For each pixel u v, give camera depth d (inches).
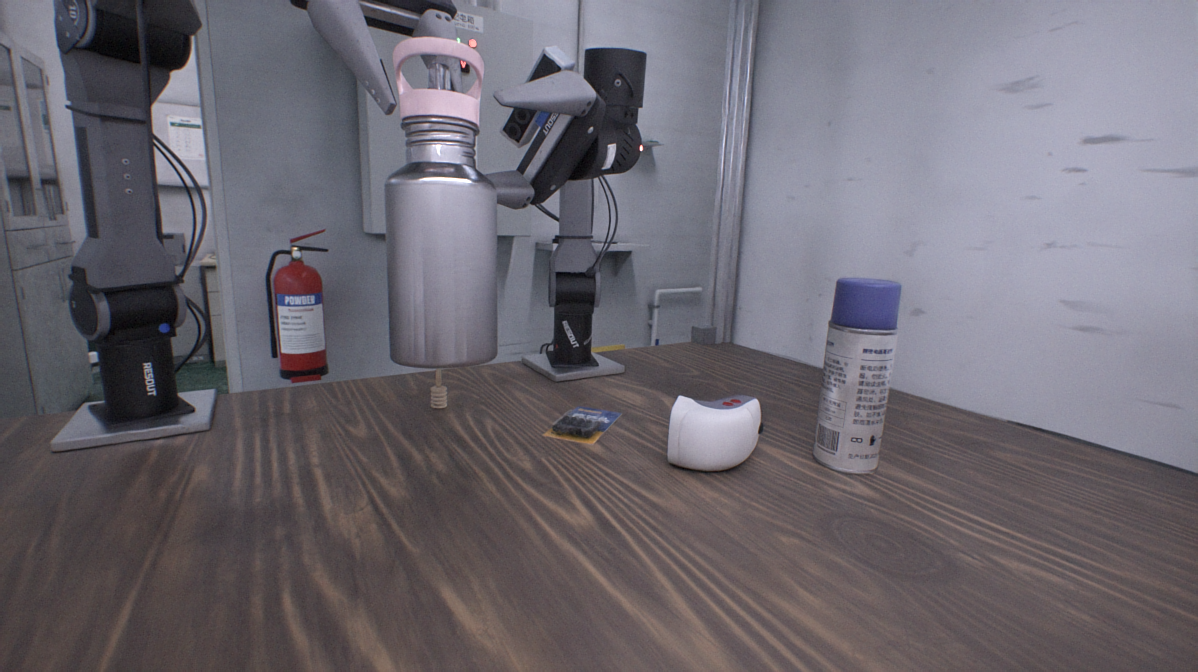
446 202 12.88
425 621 13.30
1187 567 16.69
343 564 15.32
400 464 21.50
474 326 13.64
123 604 13.48
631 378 34.36
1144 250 24.47
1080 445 26.13
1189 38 22.79
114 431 22.40
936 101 31.10
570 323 34.44
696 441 21.22
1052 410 27.84
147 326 23.65
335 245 77.89
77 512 17.36
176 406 24.95
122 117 21.58
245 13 67.77
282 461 21.37
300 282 70.58
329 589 14.29
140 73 21.47
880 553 16.81
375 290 81.84
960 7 29.69
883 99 33.92
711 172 111.29
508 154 81.31
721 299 44.44
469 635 12.91
